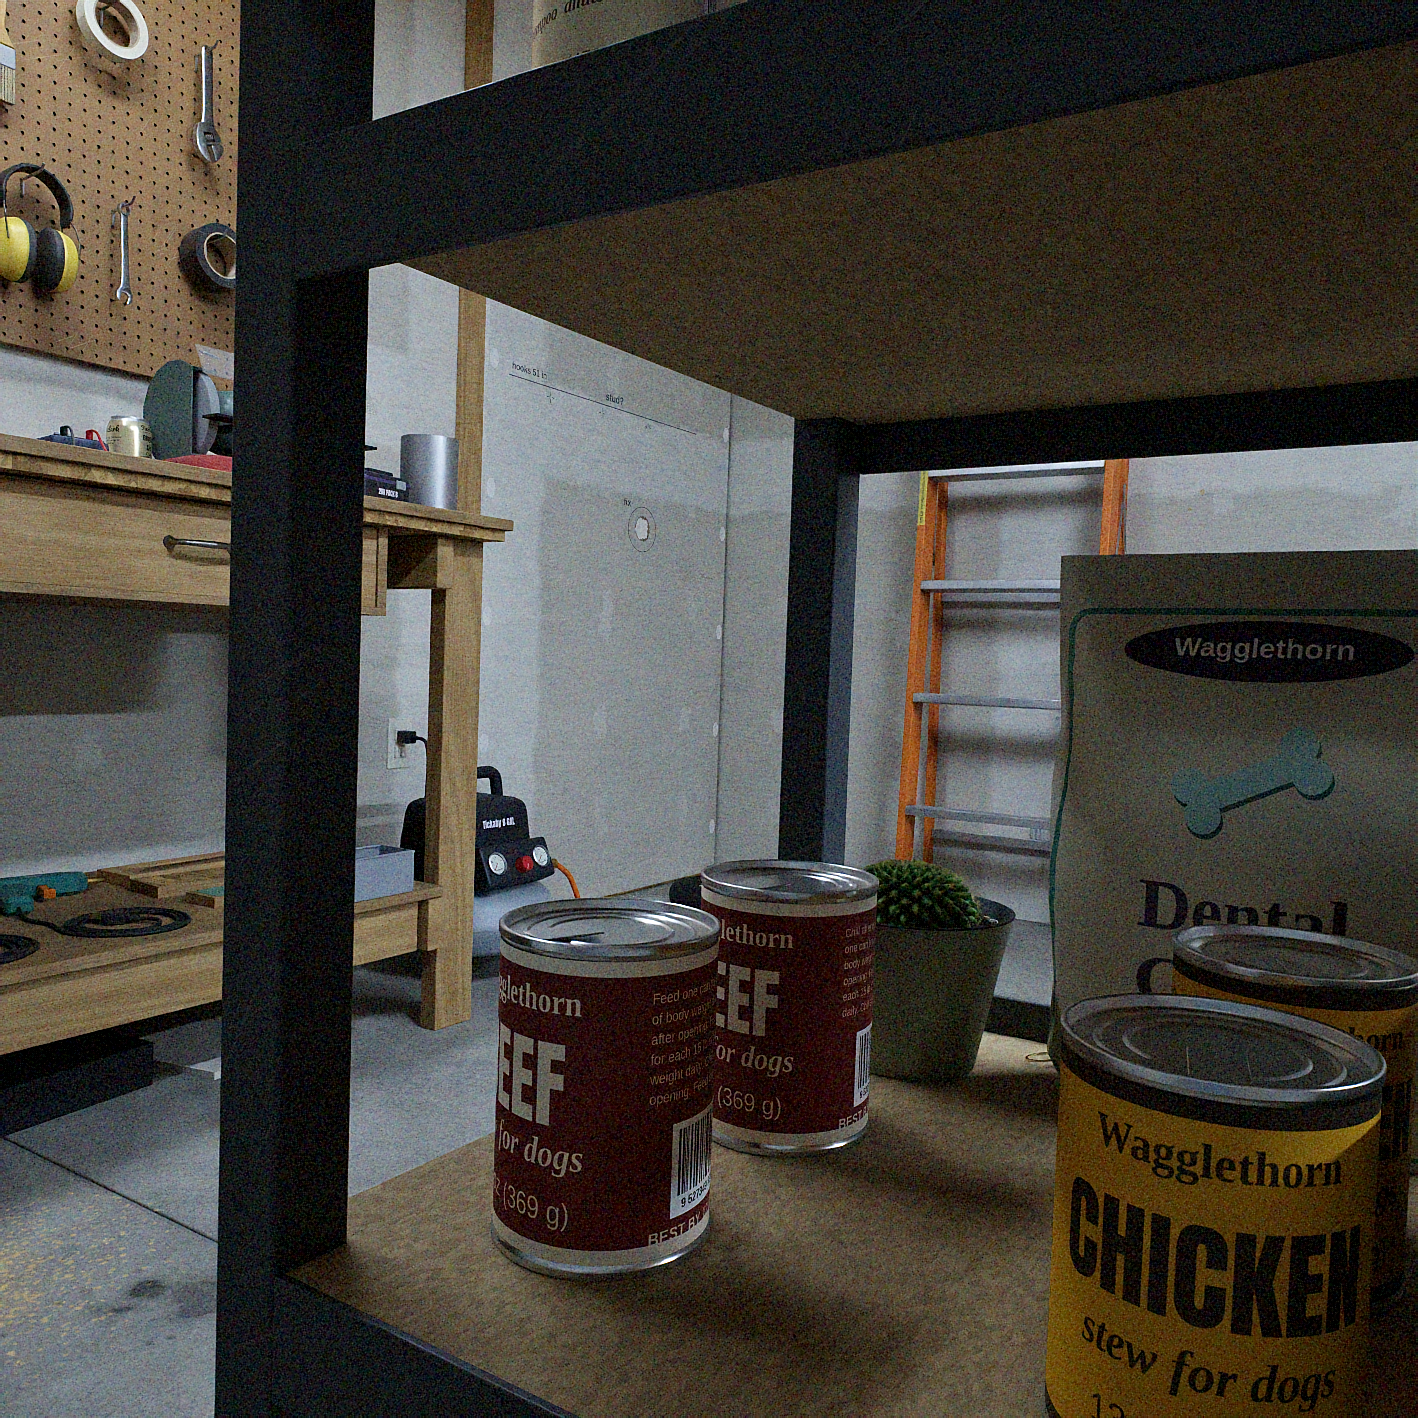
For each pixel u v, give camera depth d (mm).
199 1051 1884
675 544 3401
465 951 2115
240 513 374
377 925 1940
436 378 2737
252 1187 376
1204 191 337
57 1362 1087
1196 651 521
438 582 1991
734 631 3629
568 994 374
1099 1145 288
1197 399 586
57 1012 1503
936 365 542
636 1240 378
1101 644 547
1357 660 487
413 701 2729
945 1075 569
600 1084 373
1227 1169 268
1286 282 412
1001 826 3178
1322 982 364
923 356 527
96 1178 1458
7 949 1529
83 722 2082
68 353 2002
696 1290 373
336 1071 387
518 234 311
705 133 277
